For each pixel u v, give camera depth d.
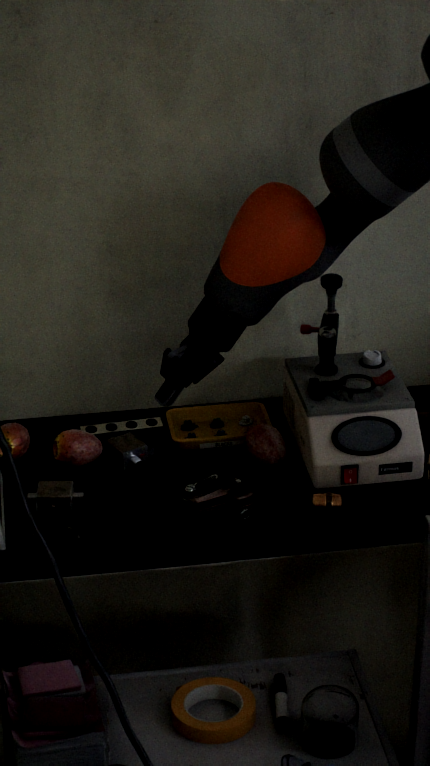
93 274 2.249
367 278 2.323
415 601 2.625
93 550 1.997
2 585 2.475
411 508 2.082
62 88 2.110
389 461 2.091
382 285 2.333
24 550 1.998
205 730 1.851
